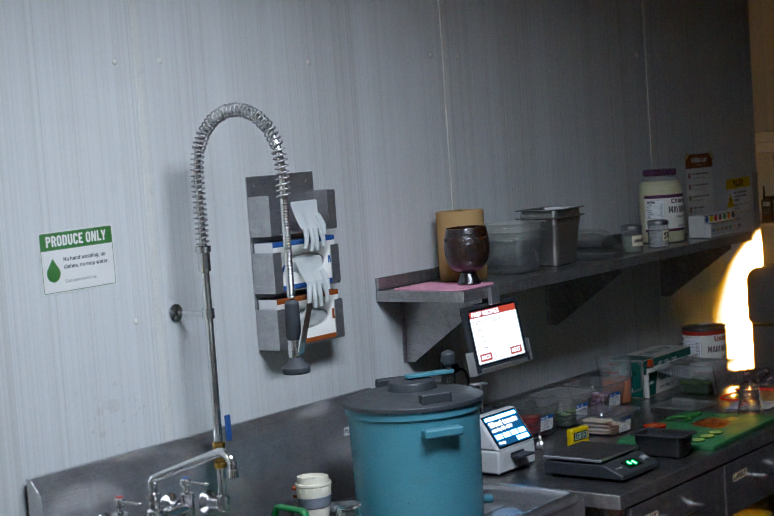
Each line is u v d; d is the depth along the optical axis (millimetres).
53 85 3465
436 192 4572
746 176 6168
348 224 4258
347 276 4253
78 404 3515
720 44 6001
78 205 3519
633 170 5473
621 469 4028
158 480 3505
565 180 5124
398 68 4434
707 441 4376
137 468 3576
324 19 4185
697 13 5855
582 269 4627
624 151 5425
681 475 4120
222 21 3882
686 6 5787
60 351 3476
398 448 3679
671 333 5683
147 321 3680
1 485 3348
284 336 3941
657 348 5418
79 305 3519
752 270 5835
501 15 4840
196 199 3650
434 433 3641
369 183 4330
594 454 4099
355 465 3787
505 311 4309
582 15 5213
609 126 5347
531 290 4963
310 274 3997
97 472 3498
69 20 3502
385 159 4386
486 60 4775
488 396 4773
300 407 4058
